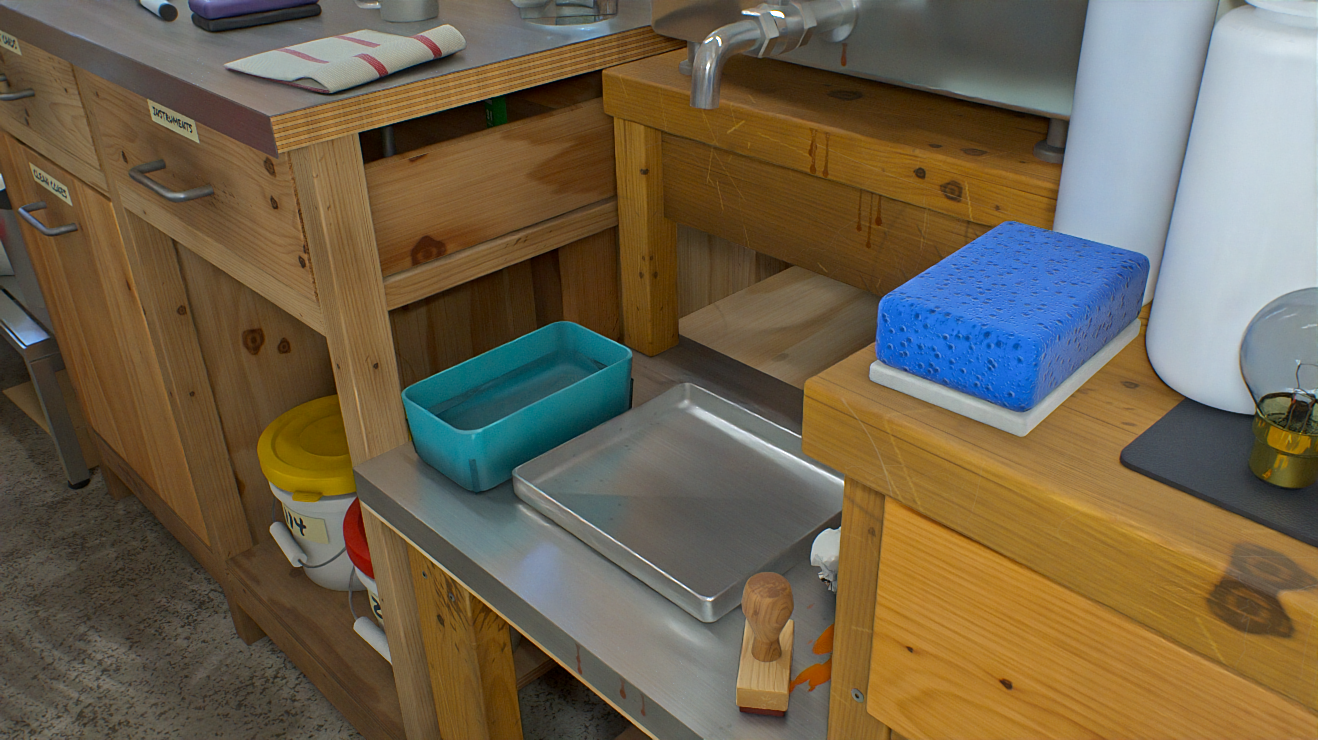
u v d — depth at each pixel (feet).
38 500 6.453
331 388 5.219
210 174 3.421
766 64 3.009
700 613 2.338
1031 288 1.465
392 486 2.825
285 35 3.486
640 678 2.223
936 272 1.517
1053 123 2.260
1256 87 1.229
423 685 3.848
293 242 3.142
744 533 2.601
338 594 4.862
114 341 5.055
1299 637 1.135
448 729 3.400
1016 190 2.222
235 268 3.580
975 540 1.464
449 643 3.134
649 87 2.899
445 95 3.053
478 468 2.732
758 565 2.406
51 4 4.036
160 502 5.619
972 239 2.442
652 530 2.621
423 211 3.343
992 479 1.354
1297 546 1.197
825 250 2.771
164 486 5.371
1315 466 1.239
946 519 1.434
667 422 3.032
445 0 3.891
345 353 3.176
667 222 3.208
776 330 3.511
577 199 3.754
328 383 5.198
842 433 1.517
